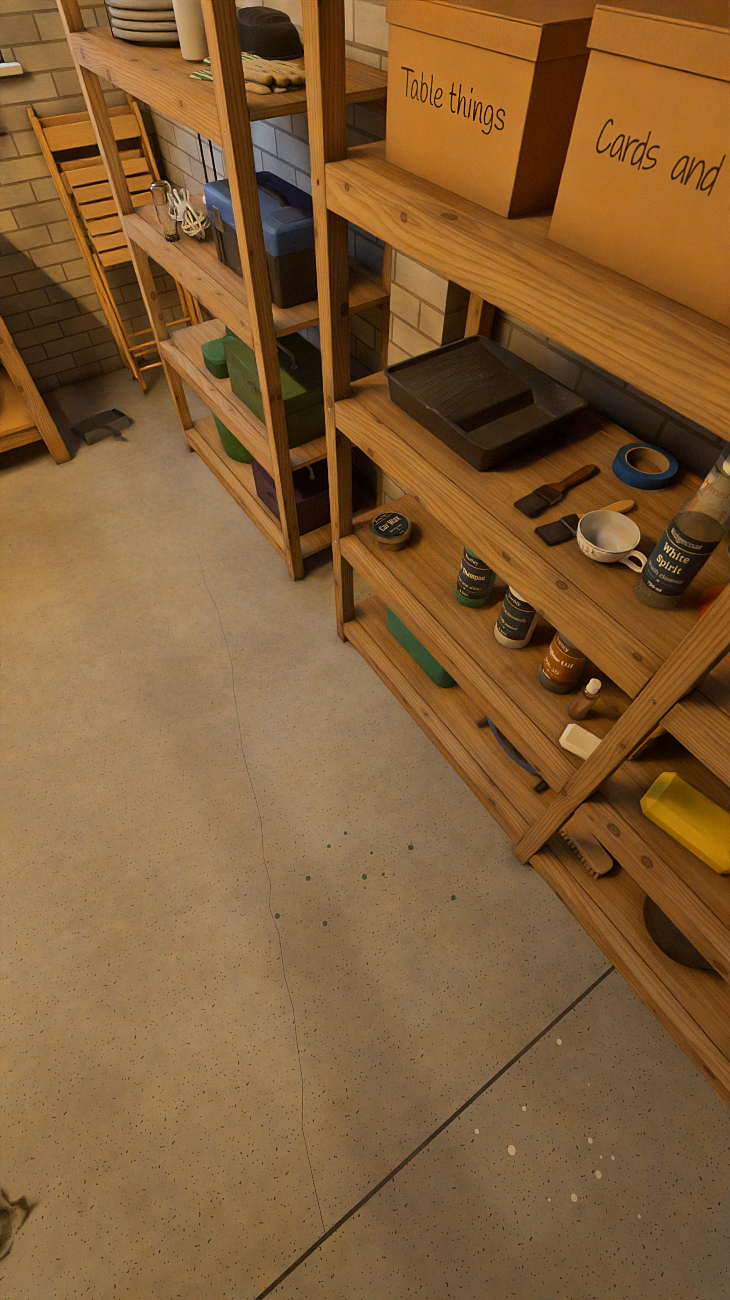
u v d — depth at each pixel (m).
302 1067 1.294
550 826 1.300
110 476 2.505
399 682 1.752
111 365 2.983
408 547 1.546
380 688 1.875
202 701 1.847
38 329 2.689
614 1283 1.100
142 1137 1.224
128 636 1.999
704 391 0.570
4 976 1.399
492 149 0.731
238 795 1.664
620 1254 1.122
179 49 1.391
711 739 0.774
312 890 1.513
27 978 1.396
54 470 2.529
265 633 2.006
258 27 1.286
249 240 1.232
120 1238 1.136
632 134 0.586
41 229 2.445
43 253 2.505
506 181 0.735
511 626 1.285
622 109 0.584
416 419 1.180
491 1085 1.275
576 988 1.383
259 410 1.847
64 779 1.693
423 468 1.099
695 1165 1.198
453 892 1.510
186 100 1.163
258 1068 1.293
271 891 1.512
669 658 0.770
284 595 2.107
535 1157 1.205
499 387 1.203
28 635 2.002
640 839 1.092
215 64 1.019
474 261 0.736
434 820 1.621
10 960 1.419
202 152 2.029
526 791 1.550
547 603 0.935
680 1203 1.164
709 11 0.534
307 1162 1.201
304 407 1.716
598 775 1.042
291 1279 1.103
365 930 1.457
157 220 1.825
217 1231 1.141
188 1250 1.126
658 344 0.587
